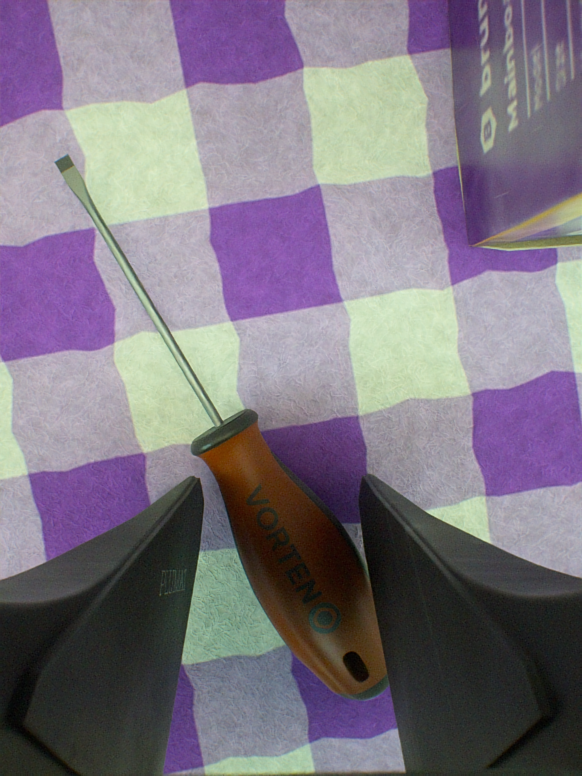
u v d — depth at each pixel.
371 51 0.147
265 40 0.145
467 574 0.074
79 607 0.067
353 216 0.148
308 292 0.148
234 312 0.148
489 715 0.065
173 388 0.149
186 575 0.125
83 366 0.148
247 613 0.155
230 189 0.148
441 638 0.082
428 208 0.150
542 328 0.153
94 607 0.069
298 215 0.148
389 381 0.152
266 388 0.150
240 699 0.157
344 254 0.148
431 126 0.149
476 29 0.129
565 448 0.156
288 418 0.151
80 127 0.144
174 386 0.149
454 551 0.086
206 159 0.147
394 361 0.152
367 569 0.139
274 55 0.145
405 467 0.154
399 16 0.147
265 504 0.131
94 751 0.071
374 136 0.148
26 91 0.143
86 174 0.146
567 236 0.149
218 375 0.149
